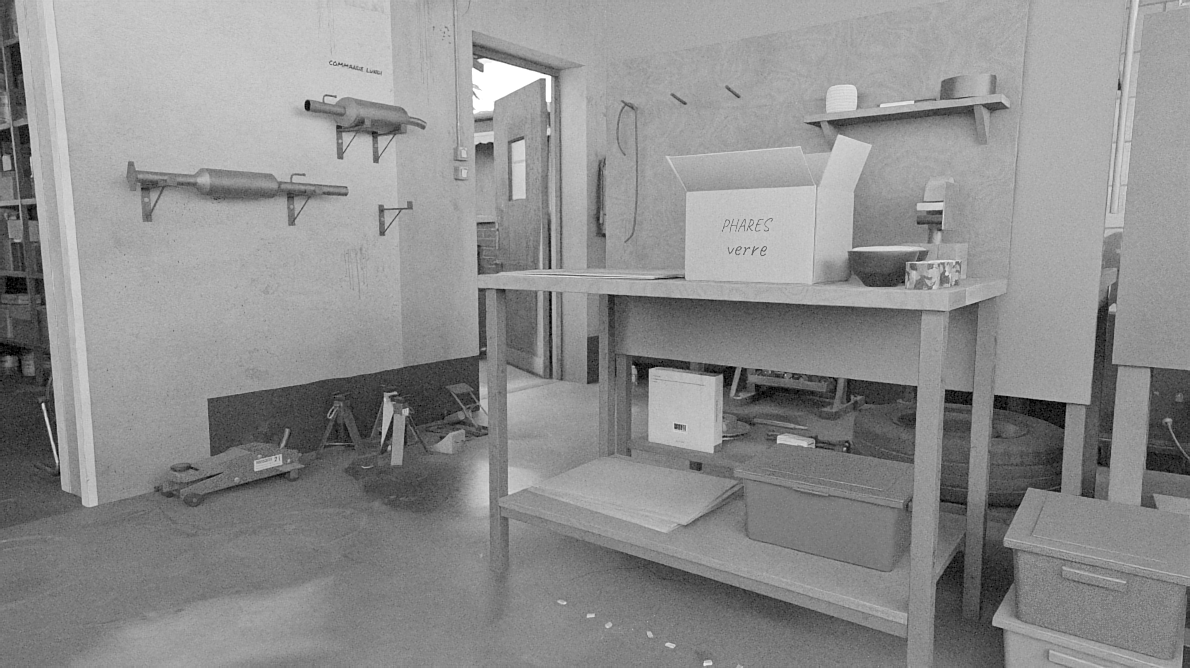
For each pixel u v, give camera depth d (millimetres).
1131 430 1752
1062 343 1790
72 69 2581
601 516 1973
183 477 2711
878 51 1950
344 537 2410
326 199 3360
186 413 2945
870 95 1971
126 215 2734
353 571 2162
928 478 1416
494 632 1823
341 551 2302
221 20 2954
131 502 2752
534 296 5230
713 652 1736
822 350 2134
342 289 3455
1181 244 1649
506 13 4172
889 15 1927
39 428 3848
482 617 1895
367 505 2699
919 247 1618
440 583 2083
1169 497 1891
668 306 2426
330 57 3332
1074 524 1584
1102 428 3160
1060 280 1780
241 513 2630
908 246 1630
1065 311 1780
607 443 2525
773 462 1847
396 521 2544
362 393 3581
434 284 3888
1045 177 1779
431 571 2159
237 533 2451
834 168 1549
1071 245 1761
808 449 1976
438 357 3944
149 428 2844
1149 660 1409
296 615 1913
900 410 2400
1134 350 1713
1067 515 1635
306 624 1868
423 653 1733
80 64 2598
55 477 3052
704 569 1735
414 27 3682
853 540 1673
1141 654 1428
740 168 1564
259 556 2271
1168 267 1665
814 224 1532
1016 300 1837
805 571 1650
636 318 2505
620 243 2487
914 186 1928
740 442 2637
